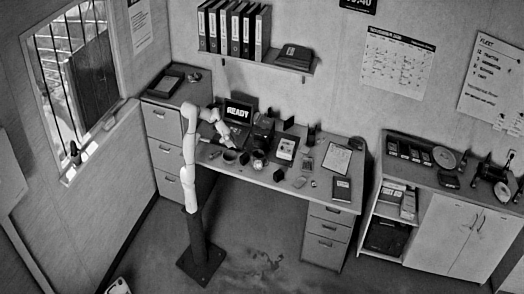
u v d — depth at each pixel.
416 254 2.502
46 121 1.542
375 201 2.389
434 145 2.486
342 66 2.461
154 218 2.972
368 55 2.336
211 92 2.986
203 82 2.766
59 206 1.751
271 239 2.897
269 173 2.406
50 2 1.390
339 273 2.650
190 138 1.980
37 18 1.322
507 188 2.045
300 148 2.631
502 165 2.315
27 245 1.460
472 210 2.083
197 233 2.400
